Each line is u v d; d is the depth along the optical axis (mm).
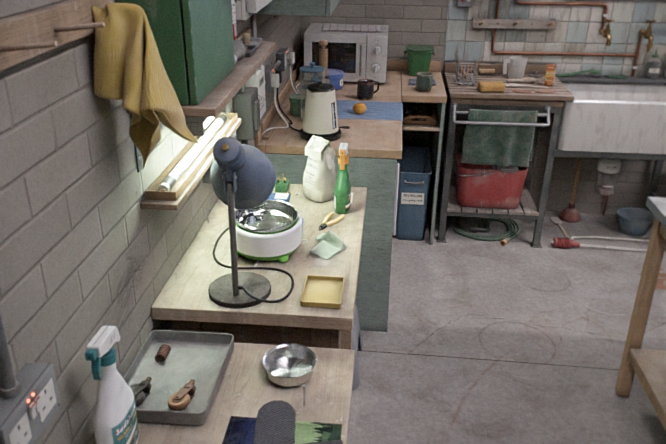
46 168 1096
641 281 2560
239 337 1682
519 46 3980
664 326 3218
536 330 3159
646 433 2567
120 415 1218
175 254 1790
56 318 1156
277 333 1668
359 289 3034
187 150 1814
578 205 4372
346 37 3650
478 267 3695
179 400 1380
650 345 3076
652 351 2633
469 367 2894
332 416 1380
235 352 1569
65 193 1164
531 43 3968
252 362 1536
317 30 3743
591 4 3838
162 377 1479
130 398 1257
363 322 3105
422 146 4289
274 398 1427
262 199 1629
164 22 1339
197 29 1381
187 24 1337
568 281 3579
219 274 1758
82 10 1155
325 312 1601
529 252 3869
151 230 1597
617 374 2881
